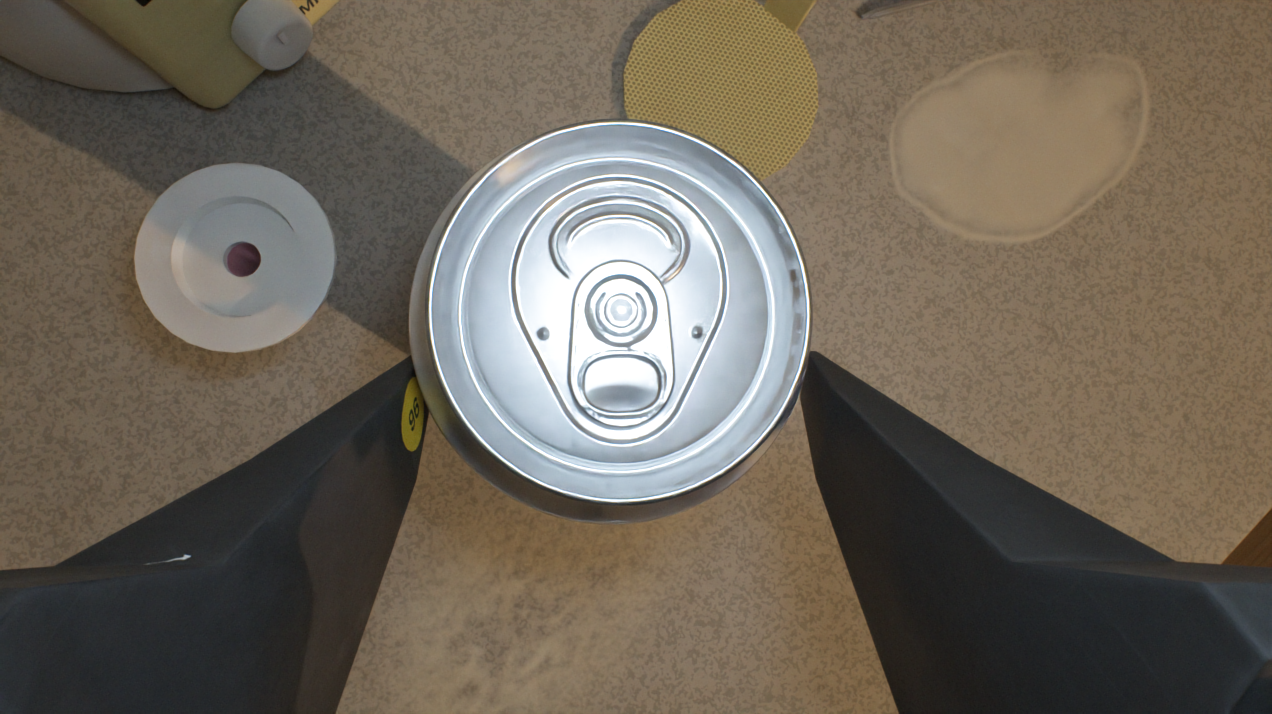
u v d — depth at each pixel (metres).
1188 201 0.291
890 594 0.097
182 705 0.068
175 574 0.066
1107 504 0.278
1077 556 0.073
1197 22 0.297
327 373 0.259
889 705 0.266
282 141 0.264
